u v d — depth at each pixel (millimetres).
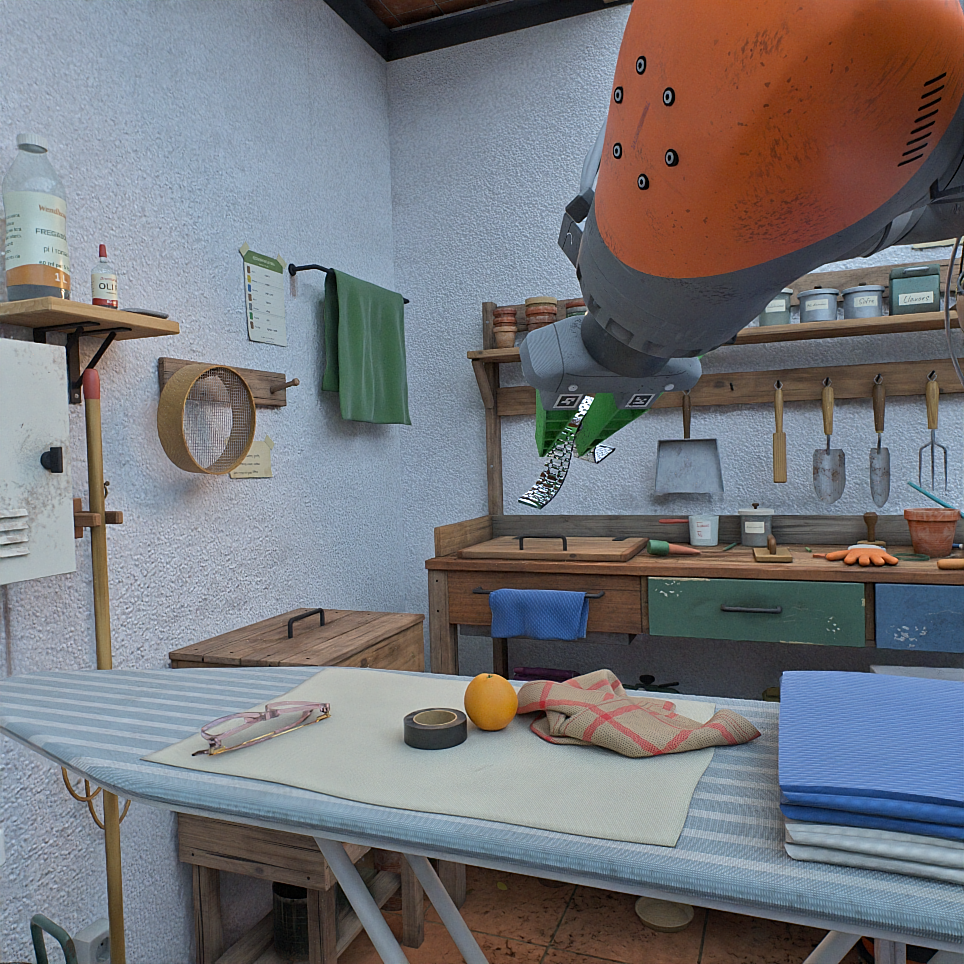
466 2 2311
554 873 511
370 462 2315
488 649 2405
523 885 2031
